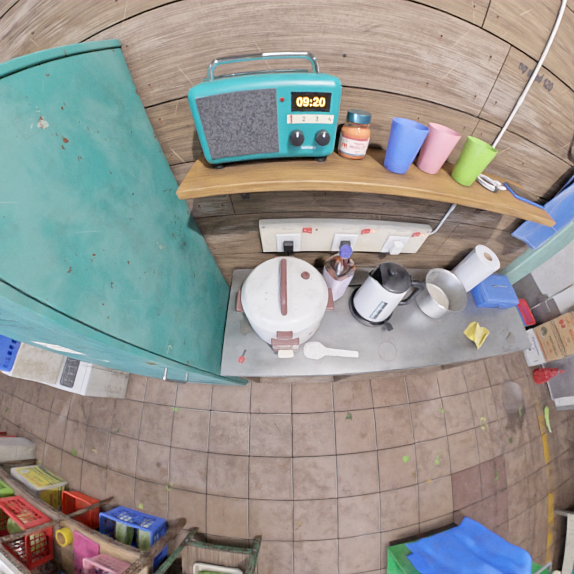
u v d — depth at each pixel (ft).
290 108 0.812
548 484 2.330
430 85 0.811
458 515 2.629
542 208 1.044
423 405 4.008
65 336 0.792
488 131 0.961
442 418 3.808
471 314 2.326
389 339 2.224
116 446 3.603
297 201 1.800
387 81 0.851
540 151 0.916
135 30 0.507
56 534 1.374
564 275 3.425
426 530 2.598
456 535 1.936
